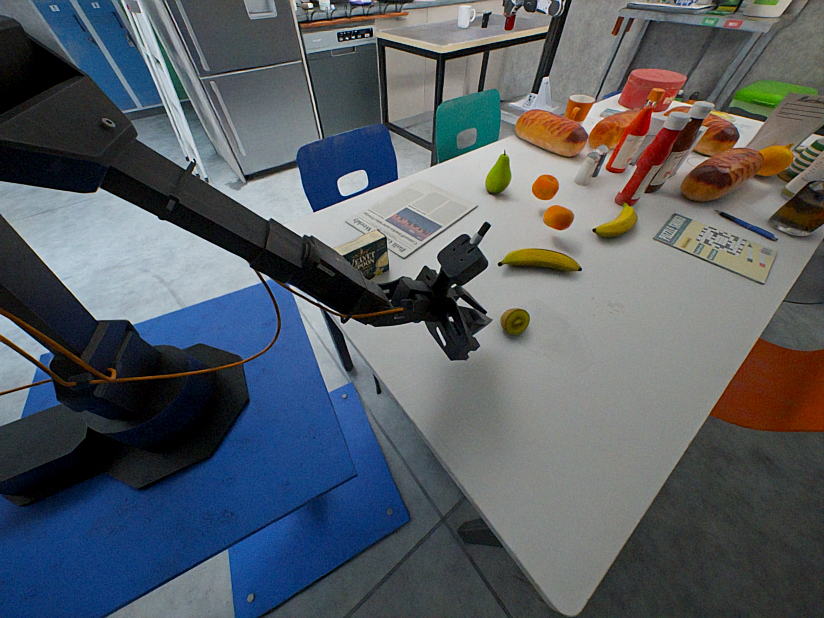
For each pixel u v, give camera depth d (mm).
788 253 647
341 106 2389
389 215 742
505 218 740
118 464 386
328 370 1281
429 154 2612
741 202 776
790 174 839
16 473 341
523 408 435
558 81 2877
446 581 851
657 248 661
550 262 600
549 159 942
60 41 2626
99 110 179
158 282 1632
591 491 368
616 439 407
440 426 420
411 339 514
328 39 2055
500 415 429
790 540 902
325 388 460
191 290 1591
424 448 1078
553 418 425
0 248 214
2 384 1254
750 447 1070
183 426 389
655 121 824
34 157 144
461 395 449
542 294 577
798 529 919
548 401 441
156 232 1923
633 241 678
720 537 908
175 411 373
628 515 352
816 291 937
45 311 250
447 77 2890
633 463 388
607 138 939
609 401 441
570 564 325
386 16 2170
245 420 430
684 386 454
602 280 600
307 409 439
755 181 843
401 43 1958
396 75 2572
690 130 689
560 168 903
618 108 1231
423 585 846
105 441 391
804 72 1807
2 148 135
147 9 1899
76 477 377
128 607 823
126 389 342
